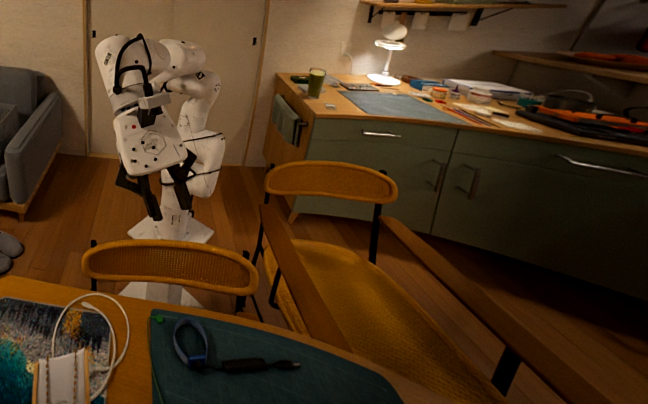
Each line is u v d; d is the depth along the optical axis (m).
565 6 1.509
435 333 0.872
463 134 1.312
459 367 0.826
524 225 1.364
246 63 2.015
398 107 1.422
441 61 1.774
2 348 0.570
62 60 2.208
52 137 2.013
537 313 1.349
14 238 1.510
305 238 1.516
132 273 0.770
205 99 0.873
